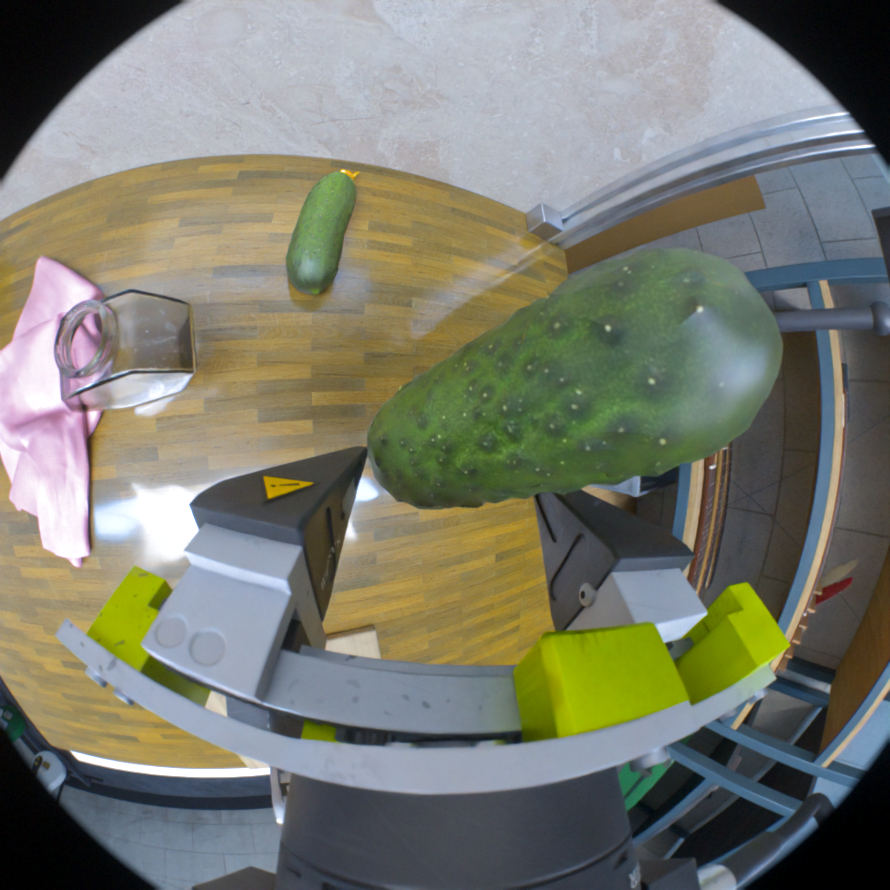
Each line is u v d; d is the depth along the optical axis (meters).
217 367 0.208
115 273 0.137
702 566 0.591
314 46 0.073
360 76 0.117
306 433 0.253
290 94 0.118
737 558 0.651
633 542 0.059
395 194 0.262
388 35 0.077
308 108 0.141
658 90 0.095
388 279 0.273
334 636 0.271
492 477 0.069
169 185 0.142
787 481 0.513
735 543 0.663
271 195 0.201
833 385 0.224
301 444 0.252
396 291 0.278
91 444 0.149
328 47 0.078
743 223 0.466
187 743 0.177
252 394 0.227
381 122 0.179
